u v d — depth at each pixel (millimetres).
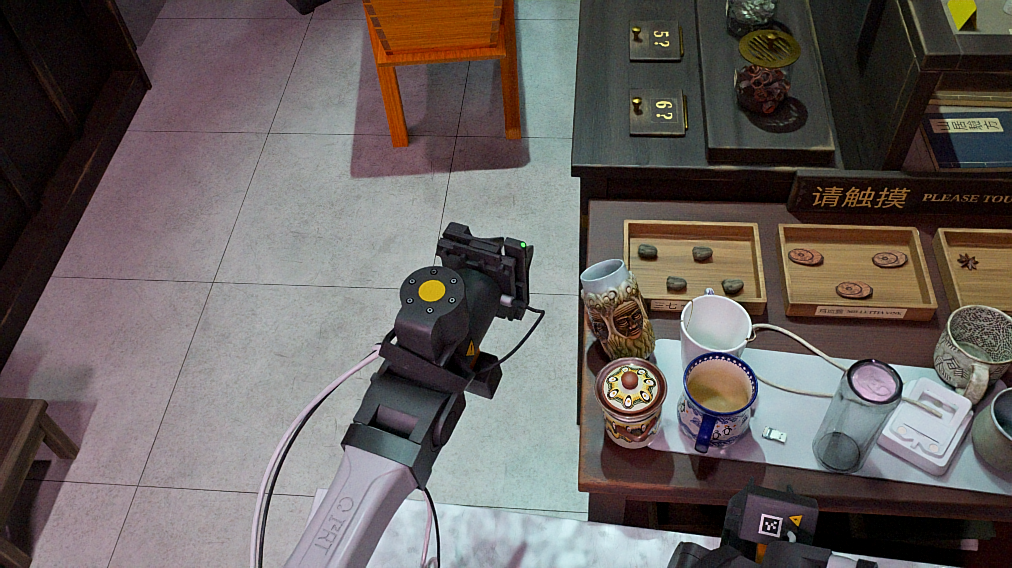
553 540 1127
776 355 1207
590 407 1178
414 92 2850
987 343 1173
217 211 2567
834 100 1626
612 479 1112
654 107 1442
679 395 1177
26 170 2456
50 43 2544
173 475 2042
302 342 2256
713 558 805
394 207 2535
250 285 2385
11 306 2284
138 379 2215
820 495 1083
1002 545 1611
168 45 3088
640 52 1534
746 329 1134
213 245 2484
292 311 2321
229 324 2306
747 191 1420
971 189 1301
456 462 2020
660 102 1449
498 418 2085
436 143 2693
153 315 2340
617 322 1152
